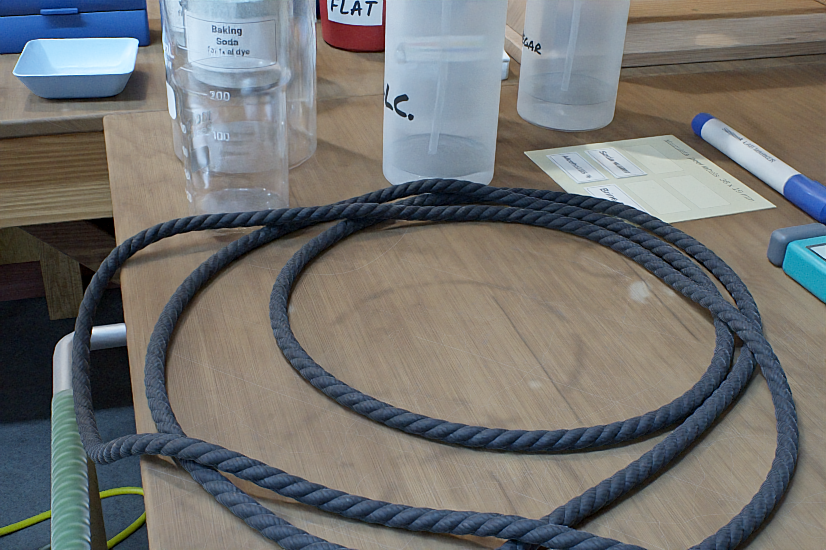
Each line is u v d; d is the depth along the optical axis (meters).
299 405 0.372
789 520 0.329
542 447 0.350
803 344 0.419
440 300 0.438
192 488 0.332
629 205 0.522
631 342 0.415
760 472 0.349
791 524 0.328
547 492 0.336
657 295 0.448
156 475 0.337
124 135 0.579
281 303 0.418
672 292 0.451
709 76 0.706
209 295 0.435
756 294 0.452
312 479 0.338
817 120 0.640
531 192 0.519
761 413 0.378
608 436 0.354
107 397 1.796
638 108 0.647
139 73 0.668
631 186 0.544
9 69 0.666
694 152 0.587
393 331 0.416
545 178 0.550
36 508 1.554
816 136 0.617
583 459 0.351
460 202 0.517
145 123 0.596
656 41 0.731
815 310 0.442
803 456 0.357
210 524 0.318
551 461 0.350
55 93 0.615
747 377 0.388
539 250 0.480
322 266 0.459
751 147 0.563
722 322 0.417
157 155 0.557
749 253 0.485
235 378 0.384
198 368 0.389
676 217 0.514
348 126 0.603
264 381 0.383
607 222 0.494
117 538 1.493
